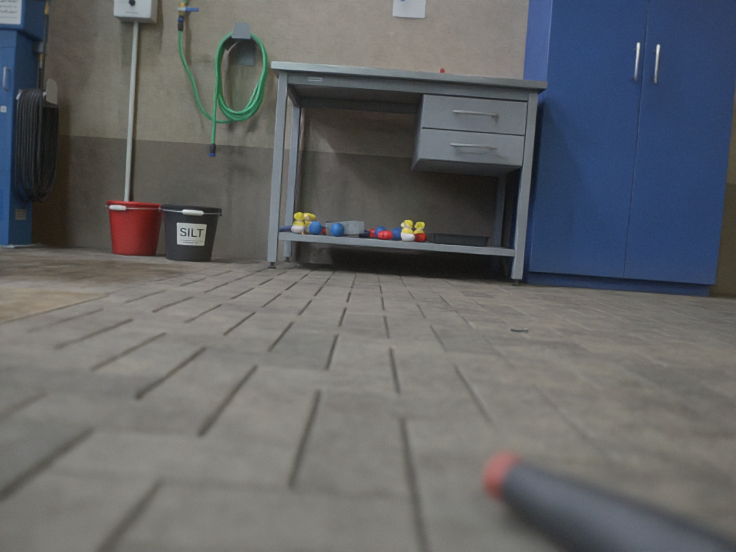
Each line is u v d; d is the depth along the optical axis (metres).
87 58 3.181
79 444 0.522
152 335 1.018
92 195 3.237
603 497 0.362
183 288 1.708
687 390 0.886
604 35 2.711
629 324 1.615
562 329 1.434
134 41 3.133
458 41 3.167
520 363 1.005
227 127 3.206
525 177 2.644
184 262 2.675
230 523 0.405
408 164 3.217
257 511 0.425
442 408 0.714
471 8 3.153
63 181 3.232
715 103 2.732
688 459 0.590
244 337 1.059
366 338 1.139
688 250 2.784
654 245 2.783
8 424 0.552
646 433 0.667
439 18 3.158
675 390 0.882
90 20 3.166
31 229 3.253
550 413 0.722
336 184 3.227
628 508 0.346
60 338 0.937
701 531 0.311
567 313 1.771
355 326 1.271
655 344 1.302
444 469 0.526
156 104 3.199
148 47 3.176
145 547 0.371
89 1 3.158
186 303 1.422
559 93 2.733
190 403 0.670
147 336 1.006
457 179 3.222
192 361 0.857
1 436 0.522
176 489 0.450
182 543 0.375
